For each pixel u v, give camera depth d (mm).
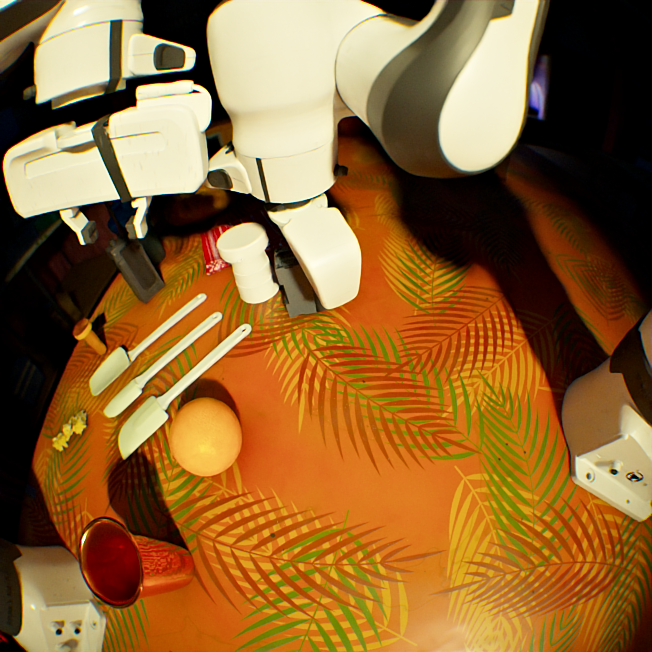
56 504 238
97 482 266
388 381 325
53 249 2215
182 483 269
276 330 397
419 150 126
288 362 360
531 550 175
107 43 78
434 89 93
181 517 243
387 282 431
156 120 142
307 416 310
